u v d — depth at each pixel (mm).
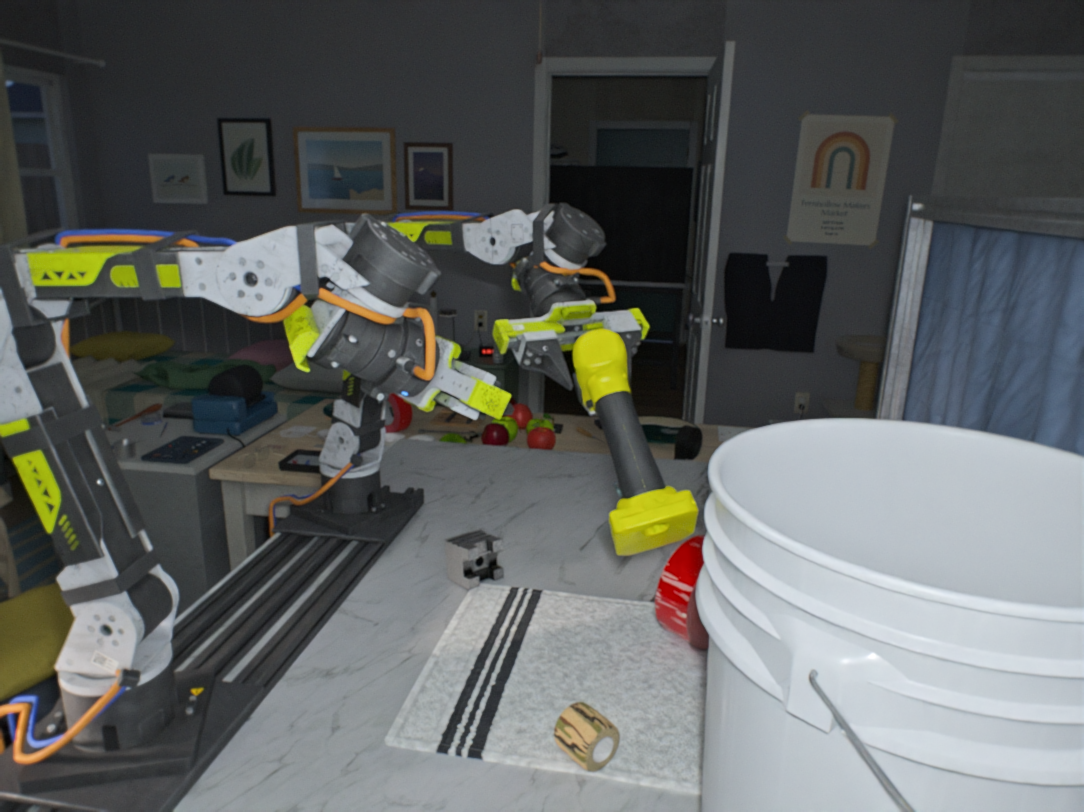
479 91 3953
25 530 3330
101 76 4259
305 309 617
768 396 4126
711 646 560
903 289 1461
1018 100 3585
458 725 827
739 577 491
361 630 1006
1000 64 3533
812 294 3834
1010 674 390
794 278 3834
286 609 1043
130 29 4163
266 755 784
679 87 7139
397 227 1046
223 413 2195
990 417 1134
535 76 3875
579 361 796
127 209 4444
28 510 3543
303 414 2445
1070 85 3535
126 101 4274
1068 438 918
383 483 1501
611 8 3750
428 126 4042
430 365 588
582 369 796
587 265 5766
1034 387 1011
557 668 929
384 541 1181
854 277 3895
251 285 593
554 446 2113
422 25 3914
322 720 837
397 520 1250
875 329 3945
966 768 401
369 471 1234
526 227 931
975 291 1233
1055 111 3572
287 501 1996
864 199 3791
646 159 7355
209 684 809
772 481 641
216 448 2118
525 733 817
